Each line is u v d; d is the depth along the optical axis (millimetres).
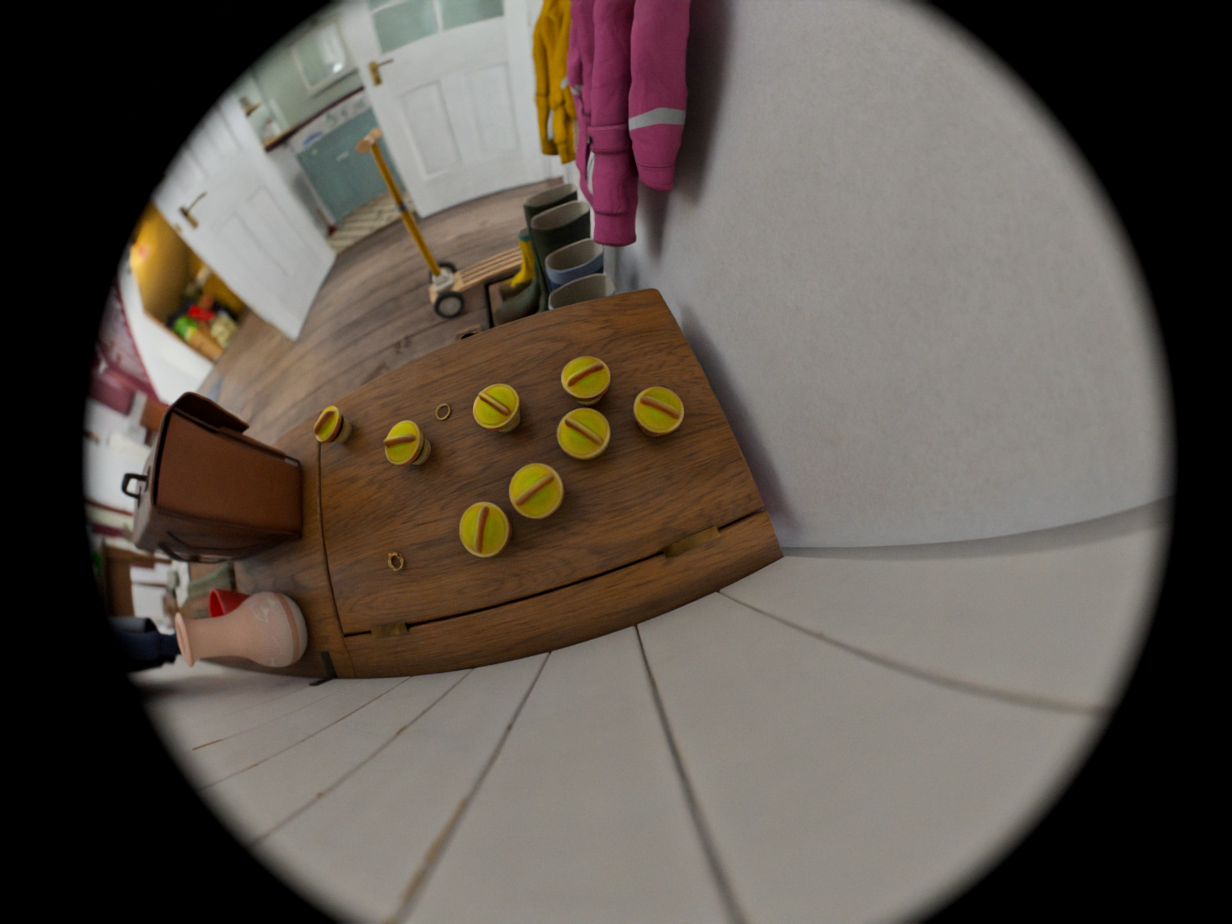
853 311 166
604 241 389
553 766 80
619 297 369
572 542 281
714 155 204
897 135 54
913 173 64
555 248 513
